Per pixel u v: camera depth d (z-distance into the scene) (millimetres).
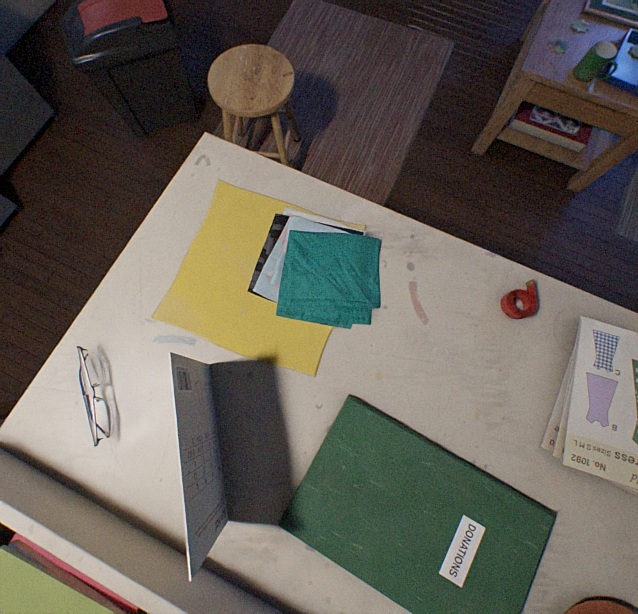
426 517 438
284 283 518
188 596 372
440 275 538
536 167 1690
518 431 478
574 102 1315
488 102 1792
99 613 525
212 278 535
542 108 1538
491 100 1795
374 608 425
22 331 1477
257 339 510
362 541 431
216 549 441
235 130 1540
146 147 1719
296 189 577
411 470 452
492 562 425
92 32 1263
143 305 525
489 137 1596
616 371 472
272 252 531
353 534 433
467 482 449
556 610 424
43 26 1926
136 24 1262
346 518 438
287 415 483
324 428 479
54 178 1672
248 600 413
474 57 1870
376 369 500
